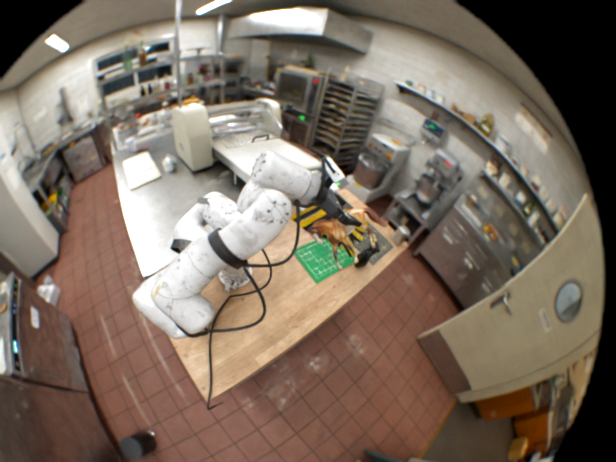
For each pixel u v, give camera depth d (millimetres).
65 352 1003
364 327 1687
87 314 1445
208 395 558
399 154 1874
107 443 824
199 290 400
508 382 743
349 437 1210
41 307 895
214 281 759
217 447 1115
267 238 355
